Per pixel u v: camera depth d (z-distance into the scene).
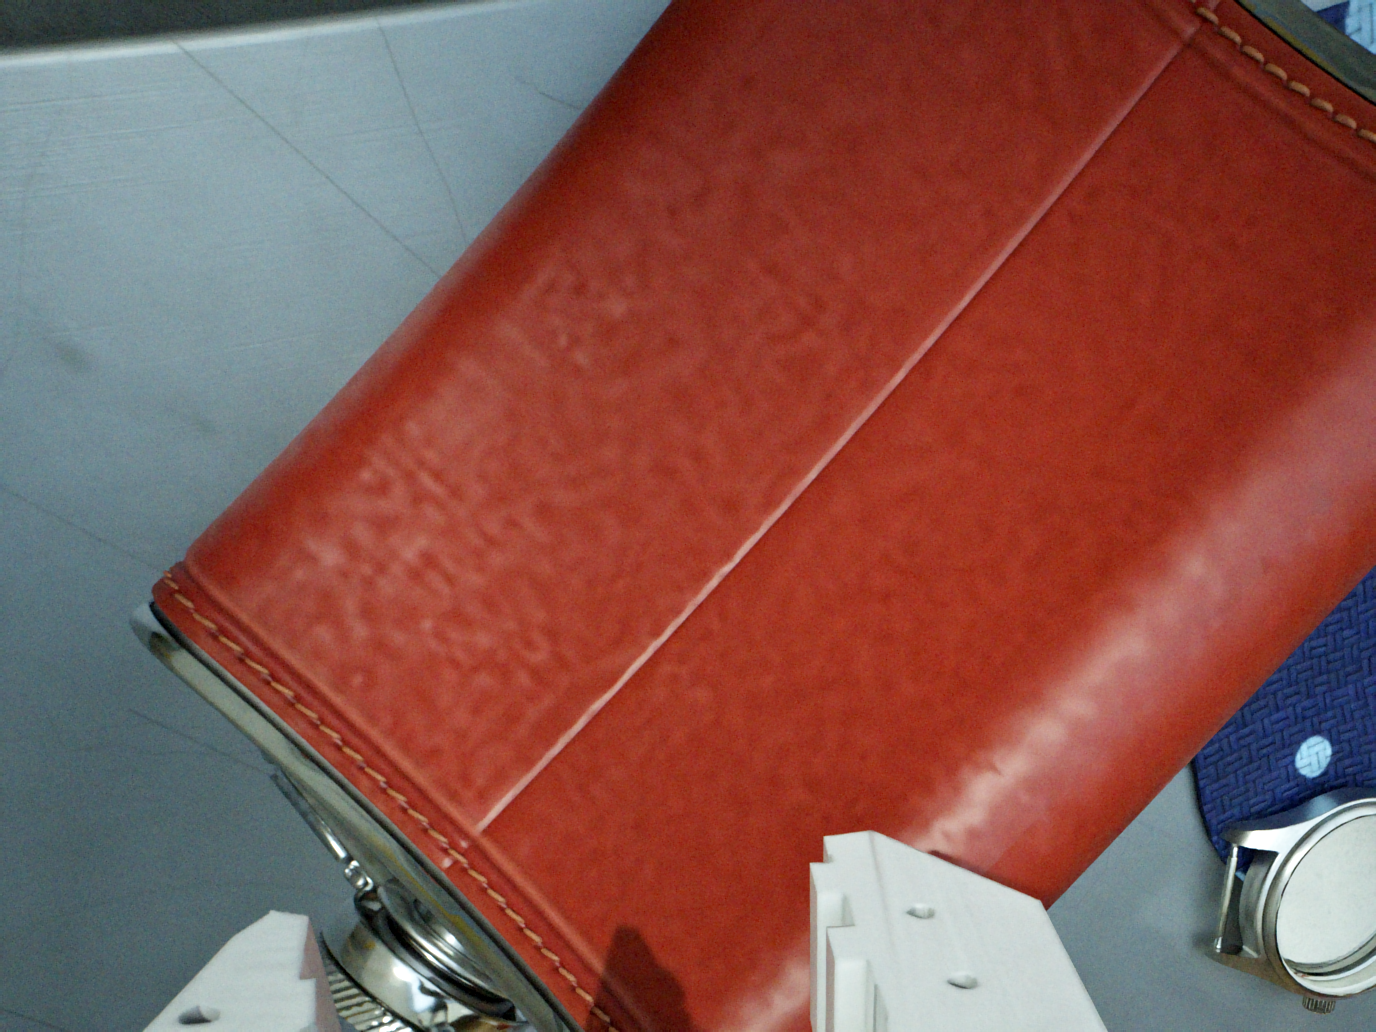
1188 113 0.145
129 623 0.157
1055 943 0.102
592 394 0.152
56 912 0.180
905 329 0.149
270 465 0.157
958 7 0.149
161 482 0.165
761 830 0.143
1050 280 0.146
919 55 0.150
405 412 0.152
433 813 0.152
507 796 0.151
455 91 0.161
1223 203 0.143
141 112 0.153
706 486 0.150
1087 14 0.148
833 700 0.144
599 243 0.151
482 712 0.152
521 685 0.152
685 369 0.151
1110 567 0.137
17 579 0.165
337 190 0.161
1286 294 0.138
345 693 0.153
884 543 0.146
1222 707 0.143
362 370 0.156
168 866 0.182
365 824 0.153
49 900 0.179
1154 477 0.138
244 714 0.155
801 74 0.150
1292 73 0.144
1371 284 0.135
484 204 0.166
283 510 0.153
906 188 0.150
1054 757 0.137
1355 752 0.244
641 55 0.153
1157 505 0.137
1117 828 0.146
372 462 0.153
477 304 0.152
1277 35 0.146
